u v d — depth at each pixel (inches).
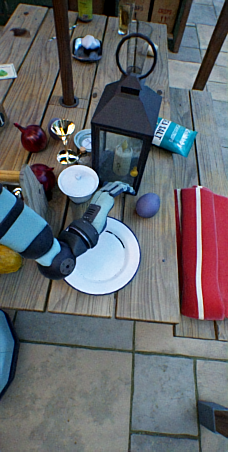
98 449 37.97
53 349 44.03
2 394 37.12
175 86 86.91
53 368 42.63
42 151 28.06
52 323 46.10
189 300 30.89
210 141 48.71
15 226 12.32
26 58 36.85
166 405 41.42
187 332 30.99
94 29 42.93
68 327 46.01
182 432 39.85
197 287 31.38
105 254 22.39
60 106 32.14
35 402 40.13
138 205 23.44
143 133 18.73
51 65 36.51
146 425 39.90
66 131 25.39
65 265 16.09
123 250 22.73
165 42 42.84
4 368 34.91
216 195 40.98
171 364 44.45
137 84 17.47
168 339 46.40
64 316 46.88
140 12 90.24
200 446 39.31
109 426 39.42
